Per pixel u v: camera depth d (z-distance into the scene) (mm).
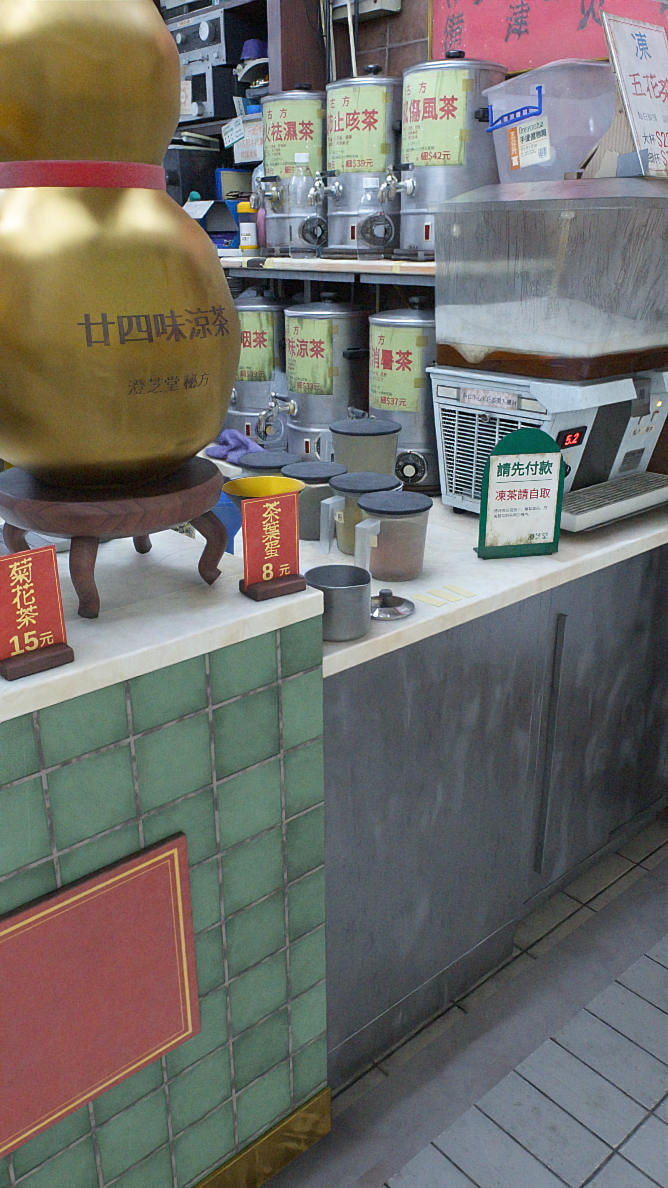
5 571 874
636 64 1459
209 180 2455
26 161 885
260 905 1194
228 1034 1223
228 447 2168
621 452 1753
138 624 1016
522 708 1560
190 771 1051
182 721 1023
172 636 986
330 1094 1409
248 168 2527
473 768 1512
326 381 2007
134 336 886
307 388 2025
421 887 1507
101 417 912
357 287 2508
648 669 1894
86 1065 1054
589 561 1523
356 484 1500
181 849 1059
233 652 1044
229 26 2327
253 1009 1243
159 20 891
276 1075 1318
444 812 1491
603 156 1481
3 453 967
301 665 1122
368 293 2483
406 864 1461
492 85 1720
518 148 1586
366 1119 1457
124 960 1048
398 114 1902
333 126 1939
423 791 1436
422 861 1488
